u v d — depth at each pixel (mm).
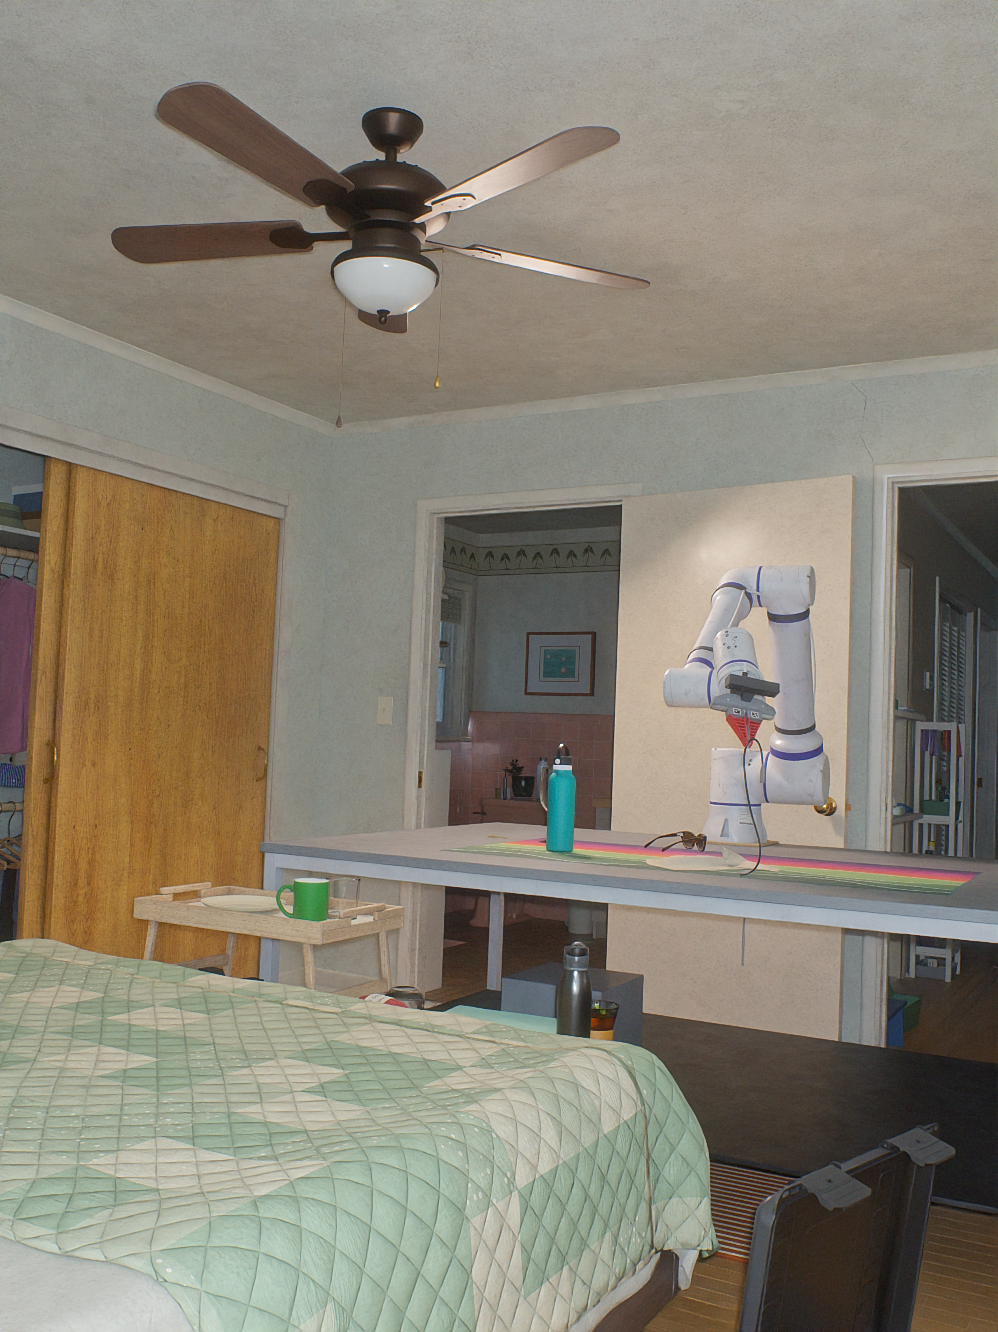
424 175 2536
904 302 3588
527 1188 1524
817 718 4069
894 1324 1972
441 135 2703
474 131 2679
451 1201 1379
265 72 2463
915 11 2162
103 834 4271
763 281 3478
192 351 4341
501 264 3436
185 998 2204
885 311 3669
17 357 3919
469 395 4773
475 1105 1581
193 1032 1983
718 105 2524
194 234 2700
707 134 2648
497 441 4938
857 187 2865
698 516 4391
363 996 2578
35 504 4732
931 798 6626
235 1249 1127
